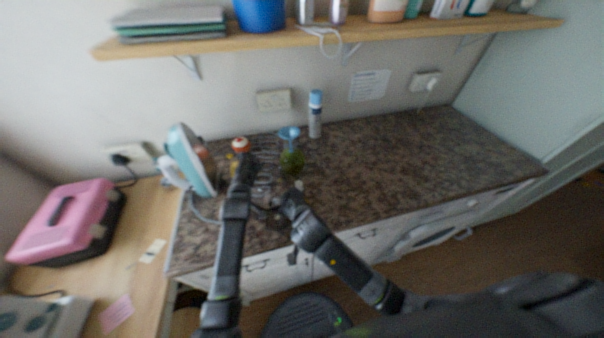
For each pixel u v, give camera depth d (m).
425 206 0.673
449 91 1.090
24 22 0.493
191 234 0.587
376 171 0.771
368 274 0.394
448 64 0.951
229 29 0.524
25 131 0.671
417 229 0.915
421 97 1.065
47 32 0.516
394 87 0.965
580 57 0.667
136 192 0.885
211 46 0.443
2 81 0.562
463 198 0.786
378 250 1.022
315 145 0.878
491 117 0.967
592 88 0.655
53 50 0.544
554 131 0.764
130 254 0.697
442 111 1.089
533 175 0.766
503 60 0.875
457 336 0.095
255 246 0.564
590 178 1.935
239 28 0.533
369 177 0.749
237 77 0.730
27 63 0.549
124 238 0.737
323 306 0.999
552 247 1.463
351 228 0.632
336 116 1.001
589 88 0.661
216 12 0.471
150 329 0.555
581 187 1.862
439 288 1.273
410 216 0.725
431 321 0.107
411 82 0.964
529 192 1.153
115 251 0.704
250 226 0.606
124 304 0.595
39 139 0.702
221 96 0.766
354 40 0.519
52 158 0.765
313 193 0.695
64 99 0.635
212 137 0.893
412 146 0.878
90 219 0.665
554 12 0.702
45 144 0.720
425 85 0.963
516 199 1.200
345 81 0.866
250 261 0.622
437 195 0.693
